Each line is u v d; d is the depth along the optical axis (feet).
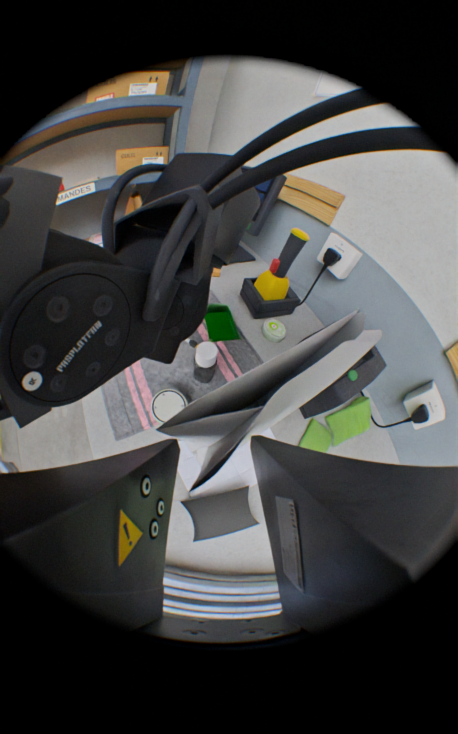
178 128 0.824
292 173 1.028
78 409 3.048
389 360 0.990
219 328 1.176
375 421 1.084
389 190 0.457
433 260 0.443
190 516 0.616
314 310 1.599
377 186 0.513
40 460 2.029
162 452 0.194
